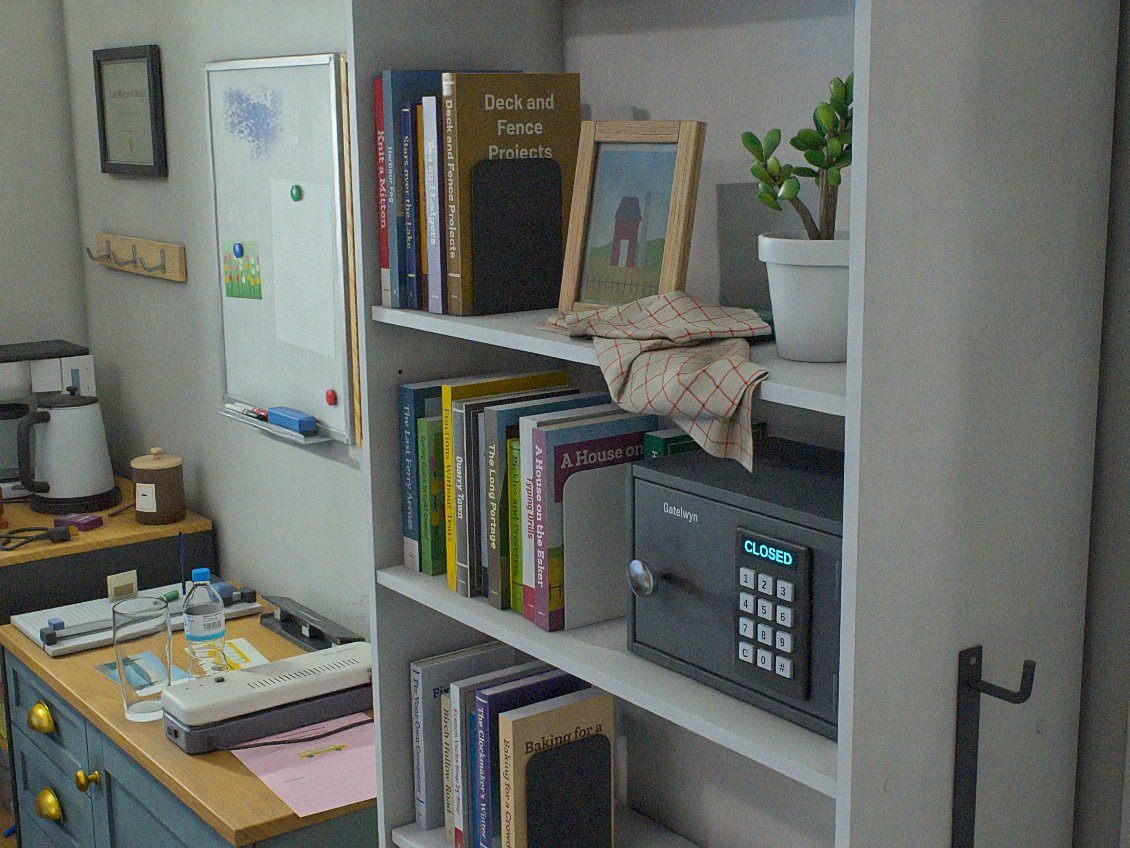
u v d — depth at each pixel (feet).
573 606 5.457
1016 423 4.332
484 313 5.679
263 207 8.848
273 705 7.378
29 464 10.065
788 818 5.838
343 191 8.081
